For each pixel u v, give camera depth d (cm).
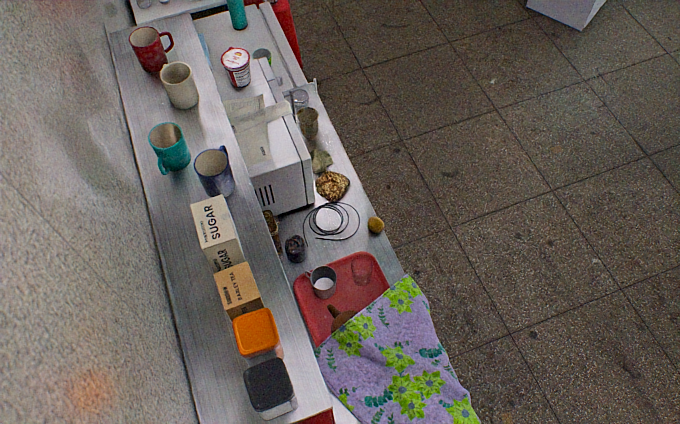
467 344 255.4
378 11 371.7
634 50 347.7
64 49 96.7
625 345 253.4
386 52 352.0
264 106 177.3
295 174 171.6
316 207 189.3
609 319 259.8
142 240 108.1
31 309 48.4
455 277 272.5
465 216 289.8
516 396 243.1
